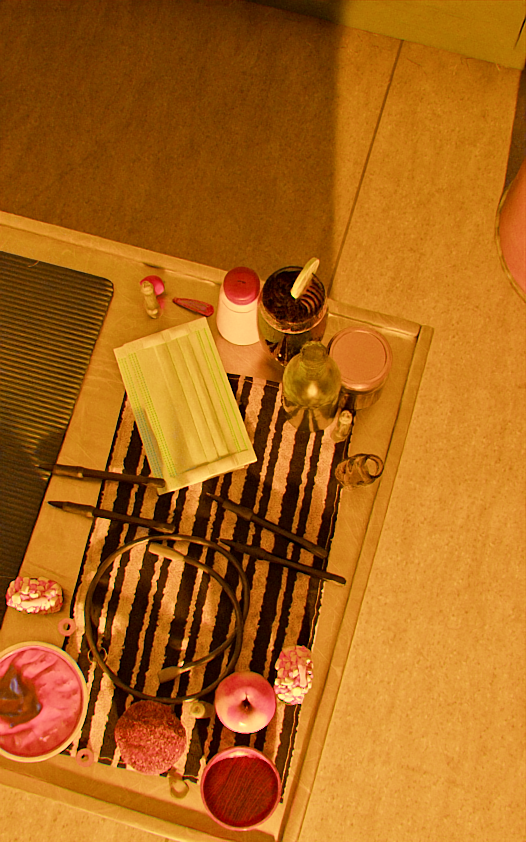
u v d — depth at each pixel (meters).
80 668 1.070
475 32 2.067
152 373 1.147
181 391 1.139
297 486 1.118
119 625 1.074
